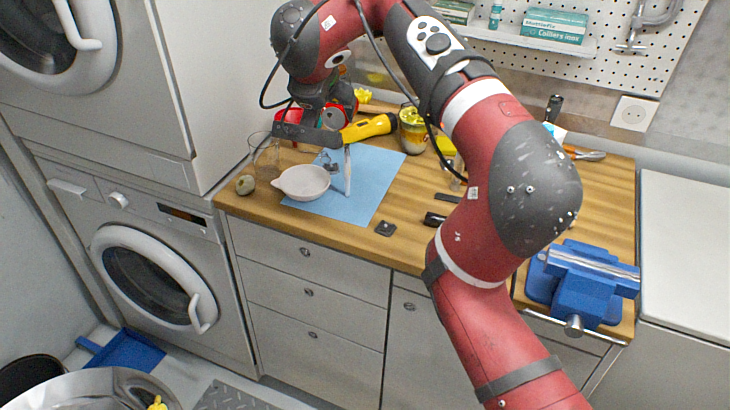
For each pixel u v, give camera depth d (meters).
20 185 1.409
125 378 1.042
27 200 1.442
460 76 0.544
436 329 1.056
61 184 1.302
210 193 1.107
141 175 1.115
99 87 0.941
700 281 0.927
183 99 0.927
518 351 0.520
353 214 1.039
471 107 0.526
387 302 1.067
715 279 0.932
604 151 1.248
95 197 1.302
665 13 0.975
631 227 1.029
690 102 1.095
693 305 0.883
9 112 1.176
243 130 1.149
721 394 0.917
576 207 0.476
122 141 1.061
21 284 1.504
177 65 0.887
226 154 1.112
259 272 1.209
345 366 1.339
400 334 1.126
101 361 1.739
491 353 0.523
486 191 0.500
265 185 1.109
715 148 1.135
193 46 0.912
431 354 1.126
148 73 0.886
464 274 0.549
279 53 0.700
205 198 1.095
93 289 1.699
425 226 1.017
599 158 1.201
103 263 1.470
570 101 1.202
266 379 1.707
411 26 0.602
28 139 1.223
